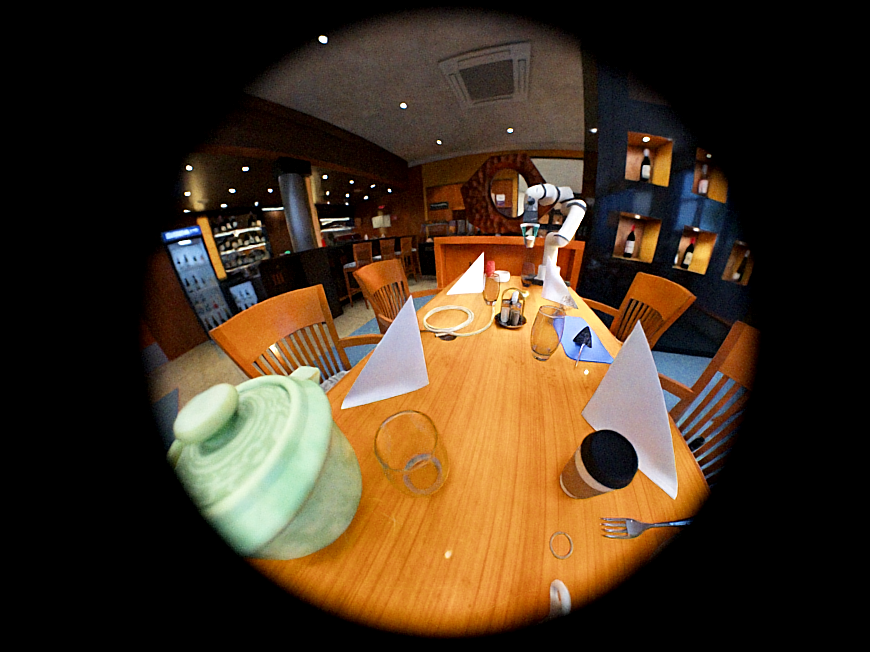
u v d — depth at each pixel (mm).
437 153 3175
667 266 986
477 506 168
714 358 269
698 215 696
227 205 1741
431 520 155
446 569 108
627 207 959
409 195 3992
